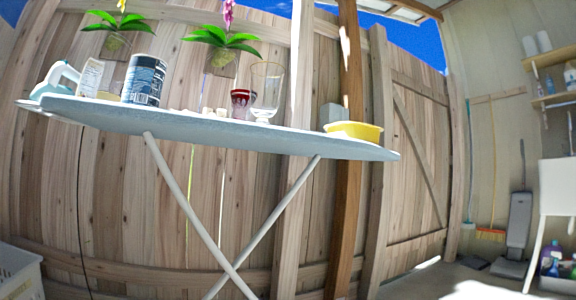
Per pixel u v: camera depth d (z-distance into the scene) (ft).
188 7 2.856
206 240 1.625
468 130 5.495
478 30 5.047
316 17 3.923
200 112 2.908
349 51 3.569
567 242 1.947
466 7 5.360
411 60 5.040
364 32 4.415
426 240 4.364
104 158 2.315
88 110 1.004
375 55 4.046
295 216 2.817
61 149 2.053
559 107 2.712
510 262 3.037
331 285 3.015
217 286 1.762
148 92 1.257
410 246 4.093
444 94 5.647
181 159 2.736
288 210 2.791
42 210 1.797
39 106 0.931
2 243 1.115
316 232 3.362
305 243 3.264
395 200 4.158
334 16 4.121
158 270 2.288
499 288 2.507
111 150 2.368
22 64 1.591
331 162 3.621
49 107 0.899
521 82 3.798
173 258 2.492
